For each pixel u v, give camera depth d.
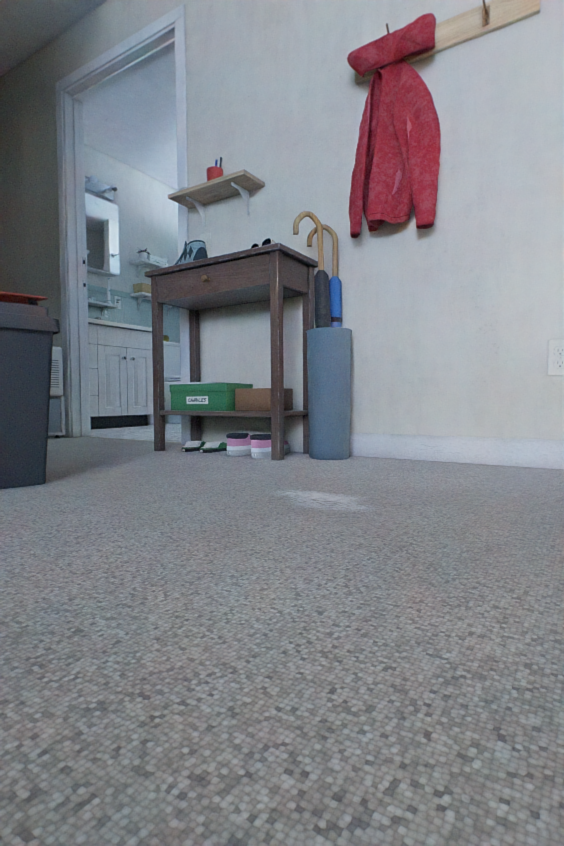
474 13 1.578
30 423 1.252
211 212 2.240
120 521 0.896
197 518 0.914
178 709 0.352
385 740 0.319
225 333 2.223
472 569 0.634
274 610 0.516
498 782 0.284
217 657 0.423
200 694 0.370
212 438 2.291
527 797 0.273
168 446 2.302
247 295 1.955
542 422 1.532
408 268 1.747
